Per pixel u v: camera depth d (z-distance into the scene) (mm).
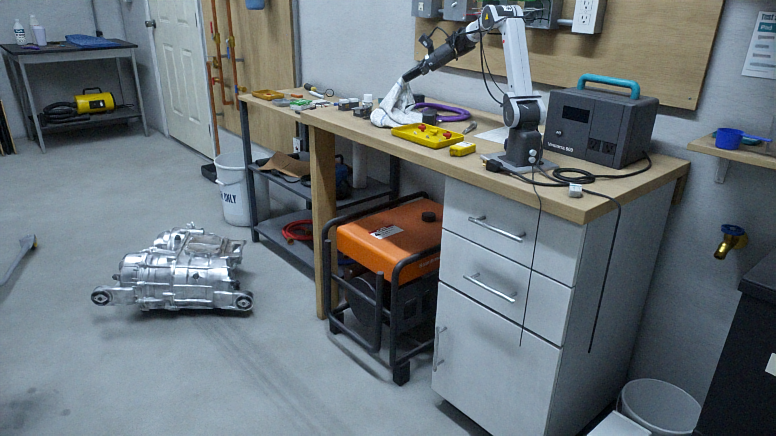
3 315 2284
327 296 2056
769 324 1128
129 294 2171
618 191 1273
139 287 2168
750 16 1310
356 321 2299
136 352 2083
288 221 2968
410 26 2180
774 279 1133
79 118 4397
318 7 2610
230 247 2405
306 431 1743
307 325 2266
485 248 1457
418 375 1998
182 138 4499
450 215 1522
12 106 4524
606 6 1546
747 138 1333
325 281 2033
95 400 1848
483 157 1465
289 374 1988
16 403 1827
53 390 1887
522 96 1371
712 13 1352
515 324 1448
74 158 4170
